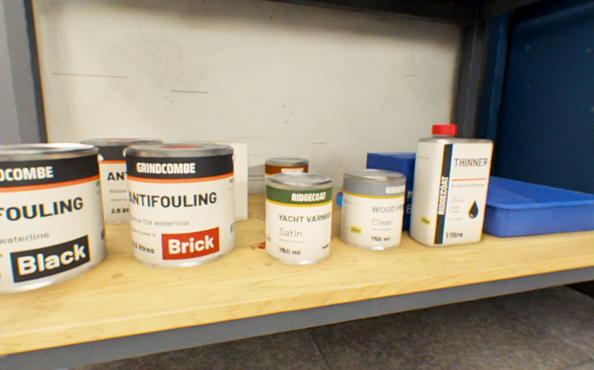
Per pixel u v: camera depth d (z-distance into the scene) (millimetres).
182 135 831
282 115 896
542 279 472
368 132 980
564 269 482
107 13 739
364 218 483
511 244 521
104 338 305
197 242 419
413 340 629
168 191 397
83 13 726
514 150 983
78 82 747
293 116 905
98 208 423
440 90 1025
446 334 649
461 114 997
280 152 913
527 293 817
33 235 350
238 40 829
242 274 401
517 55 964
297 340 623
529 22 927
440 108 1037
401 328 666
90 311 318
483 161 496
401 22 946
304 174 496
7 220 337
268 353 586
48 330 290
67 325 295
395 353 592
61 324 297
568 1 828
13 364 291
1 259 341
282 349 597
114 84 768
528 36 931
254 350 594
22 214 342
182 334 331
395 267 428
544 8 886
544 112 895
